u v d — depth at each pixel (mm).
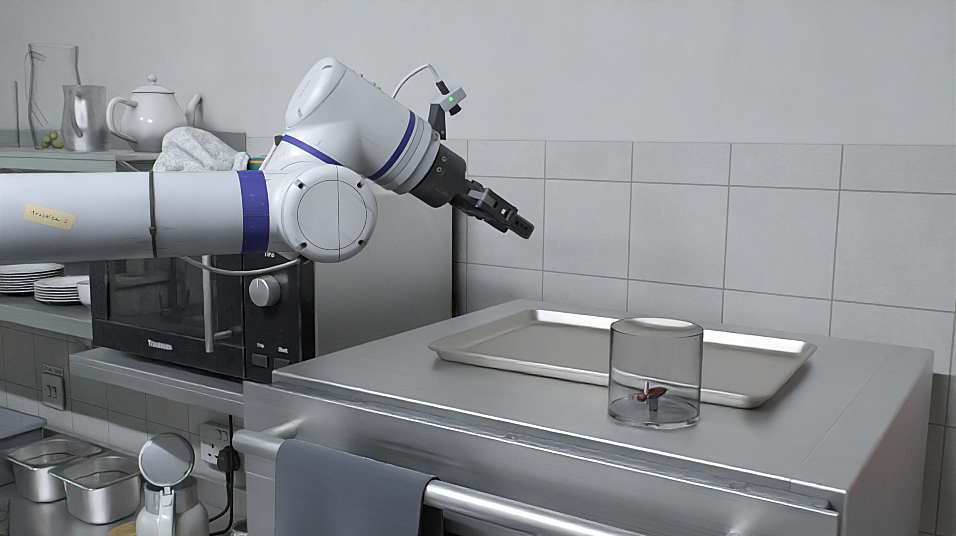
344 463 793
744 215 1262
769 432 783
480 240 1511
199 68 1841
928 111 1121
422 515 782
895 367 1012
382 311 1361
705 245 1298
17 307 1774
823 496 665
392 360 1021
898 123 1142
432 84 1528
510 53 1438
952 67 1101
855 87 1164
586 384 930
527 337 1138
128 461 1972
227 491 1884
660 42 1300
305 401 895
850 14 1157
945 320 1138
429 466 817
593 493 726
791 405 863
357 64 1612
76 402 2231
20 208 804
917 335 1158
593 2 1349
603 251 1388
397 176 1077
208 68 1826
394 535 759
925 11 1110
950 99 1107
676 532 690
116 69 1988
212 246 884
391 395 886
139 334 1411
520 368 966
